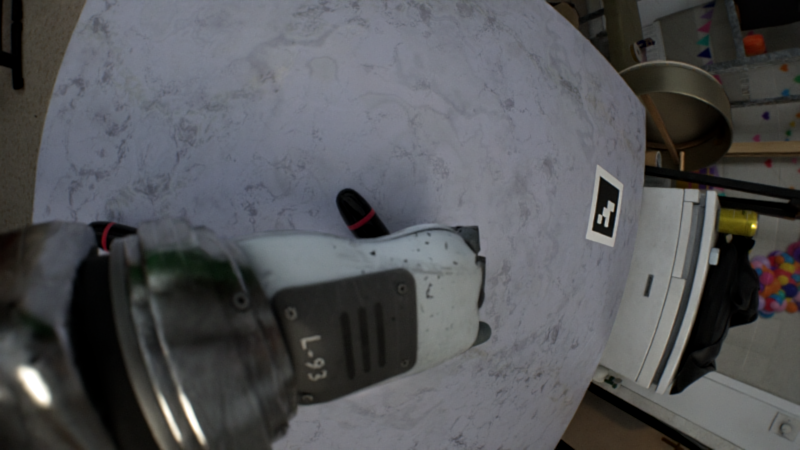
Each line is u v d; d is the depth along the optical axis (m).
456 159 0.218
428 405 0.237
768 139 0.523
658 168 0.589
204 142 0.144
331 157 0.180
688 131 0.642
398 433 0.228
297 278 0.062
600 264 0.333
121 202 0.122
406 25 0.188
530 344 0.286
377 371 0.071
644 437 1.137
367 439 0.215
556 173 0.269
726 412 0.500
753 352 0.493
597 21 1.340
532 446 0.350
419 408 0.233
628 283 0.611
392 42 0.186
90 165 0.108
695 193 0.453
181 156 0.139
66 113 0.093
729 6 0.366
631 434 1.206
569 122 0.274
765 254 0.527
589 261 0.317
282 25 0.153
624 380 0.989
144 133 0.124
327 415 0.196
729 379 0.546
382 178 0.196
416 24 0.191
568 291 0.303
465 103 0.216
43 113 0.410
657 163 0.674
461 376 0.248
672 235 0.507
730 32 0.599
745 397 0.458
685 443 1.078
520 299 0.266
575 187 0.286
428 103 0.203
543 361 0.305
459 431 0.262
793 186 0.440
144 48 0.113
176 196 0.140
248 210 0.162
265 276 0.058
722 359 0.598
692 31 0.773
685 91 0.433
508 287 0.256
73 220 0.104
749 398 0.444
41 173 0.089
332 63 0.172
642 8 1.020
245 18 0.141
